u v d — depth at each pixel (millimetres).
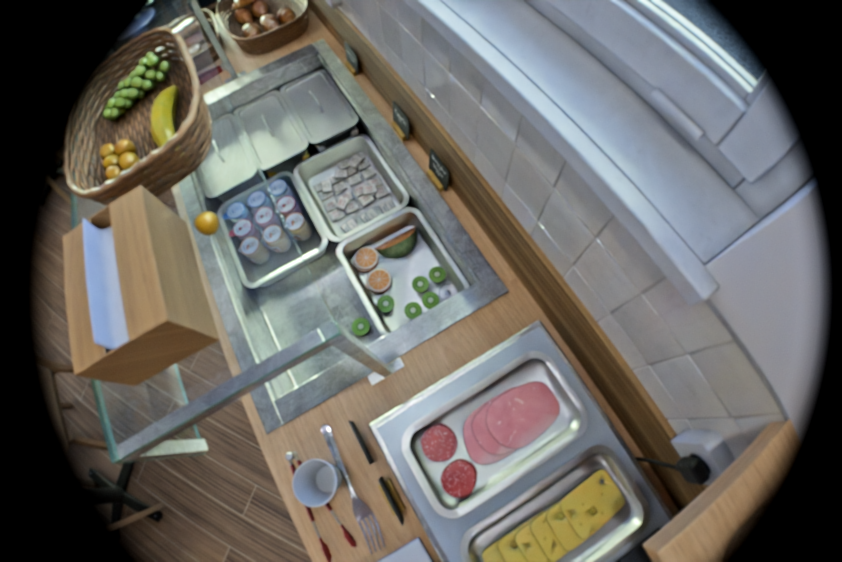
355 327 930
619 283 505
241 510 1451
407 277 995
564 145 425
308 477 641
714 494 310
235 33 1186
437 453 612
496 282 807
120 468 1515
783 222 252
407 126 912
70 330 297
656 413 560
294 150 1042
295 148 1054
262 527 1426
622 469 582
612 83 449
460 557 564
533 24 497
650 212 379
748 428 385
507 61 468
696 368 435
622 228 442
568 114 431
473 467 603
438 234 946
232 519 1438
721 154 377
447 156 816
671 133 417
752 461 309
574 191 493
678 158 403
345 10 932
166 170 422
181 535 1410
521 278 794
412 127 928
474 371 671
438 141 817
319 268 1018
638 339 528
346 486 678
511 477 589
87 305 305
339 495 673
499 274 817
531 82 453
